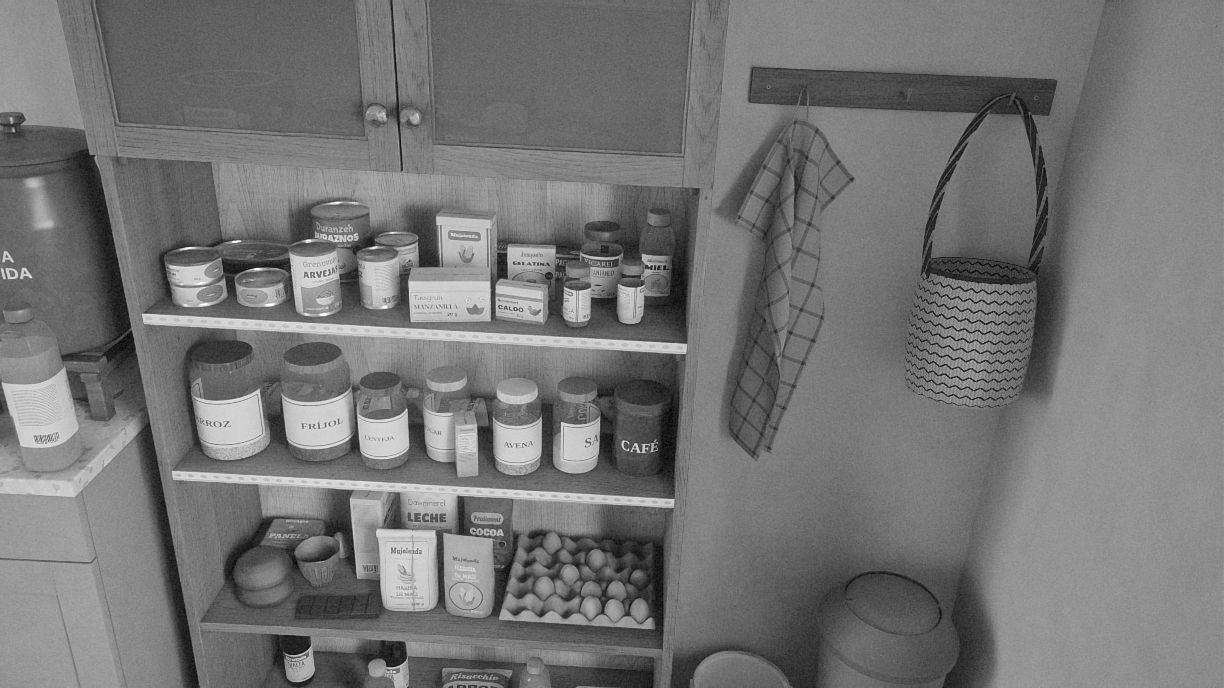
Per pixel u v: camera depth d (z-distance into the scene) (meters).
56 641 1.706
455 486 1.662
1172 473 1.326
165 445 1.647
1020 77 1.661
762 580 2.151
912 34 1.638
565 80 1.341
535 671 1.914
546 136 1.376
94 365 1.643
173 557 1.902
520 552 1.990
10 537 1.601
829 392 1.940
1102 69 1.597
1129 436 1.442
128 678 1.762
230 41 1.340
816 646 2.225
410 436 1.805
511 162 1.387
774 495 2.052
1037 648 1.719
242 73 1.358
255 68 1.354
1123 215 1.497
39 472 1.550
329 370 1.660
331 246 1.560
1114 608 1.461
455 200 1.766
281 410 1.830
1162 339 1.368
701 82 1.326
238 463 1.701
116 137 1.399
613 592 1.866
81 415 1.714
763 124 1.714
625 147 1.377
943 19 1.626
